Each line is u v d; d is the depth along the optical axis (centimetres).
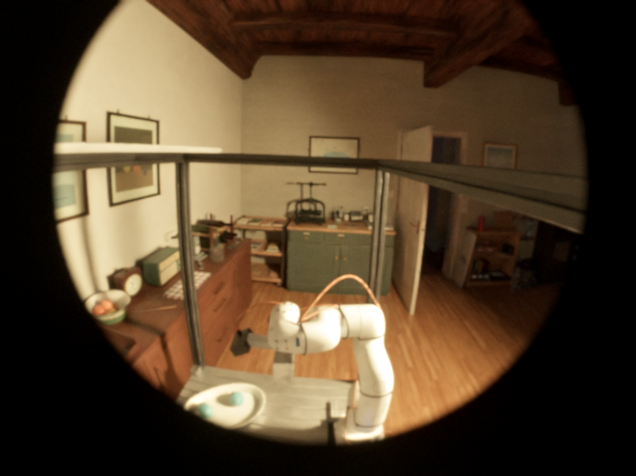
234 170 298.9
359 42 263.3
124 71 121.0
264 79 306.3
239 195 319.4
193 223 208.3
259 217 322.8
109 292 106.0
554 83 287.9
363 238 269.0
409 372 168.7
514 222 311.6
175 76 170.3
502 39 154.0
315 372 169.8
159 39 146.7
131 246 134.4
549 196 17.3
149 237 151.3
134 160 58.8
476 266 295.8
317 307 59.5
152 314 108.5
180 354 109.0
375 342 57.3
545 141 297.8
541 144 298.6
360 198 317.2
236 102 293.7
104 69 106.1
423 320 234.0
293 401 82.7
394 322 232.1
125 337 83.4
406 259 272.3
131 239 134.6
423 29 202.5
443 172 35.5
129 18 115.5
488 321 224.6
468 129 301.8
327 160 81.6
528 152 300.8
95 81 101.5
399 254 298.2
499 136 300.7
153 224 155.5
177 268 153.0
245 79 307.2
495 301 260.2
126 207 130.7
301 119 309.7
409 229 265.6
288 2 190.9
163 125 162.0
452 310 249.0
